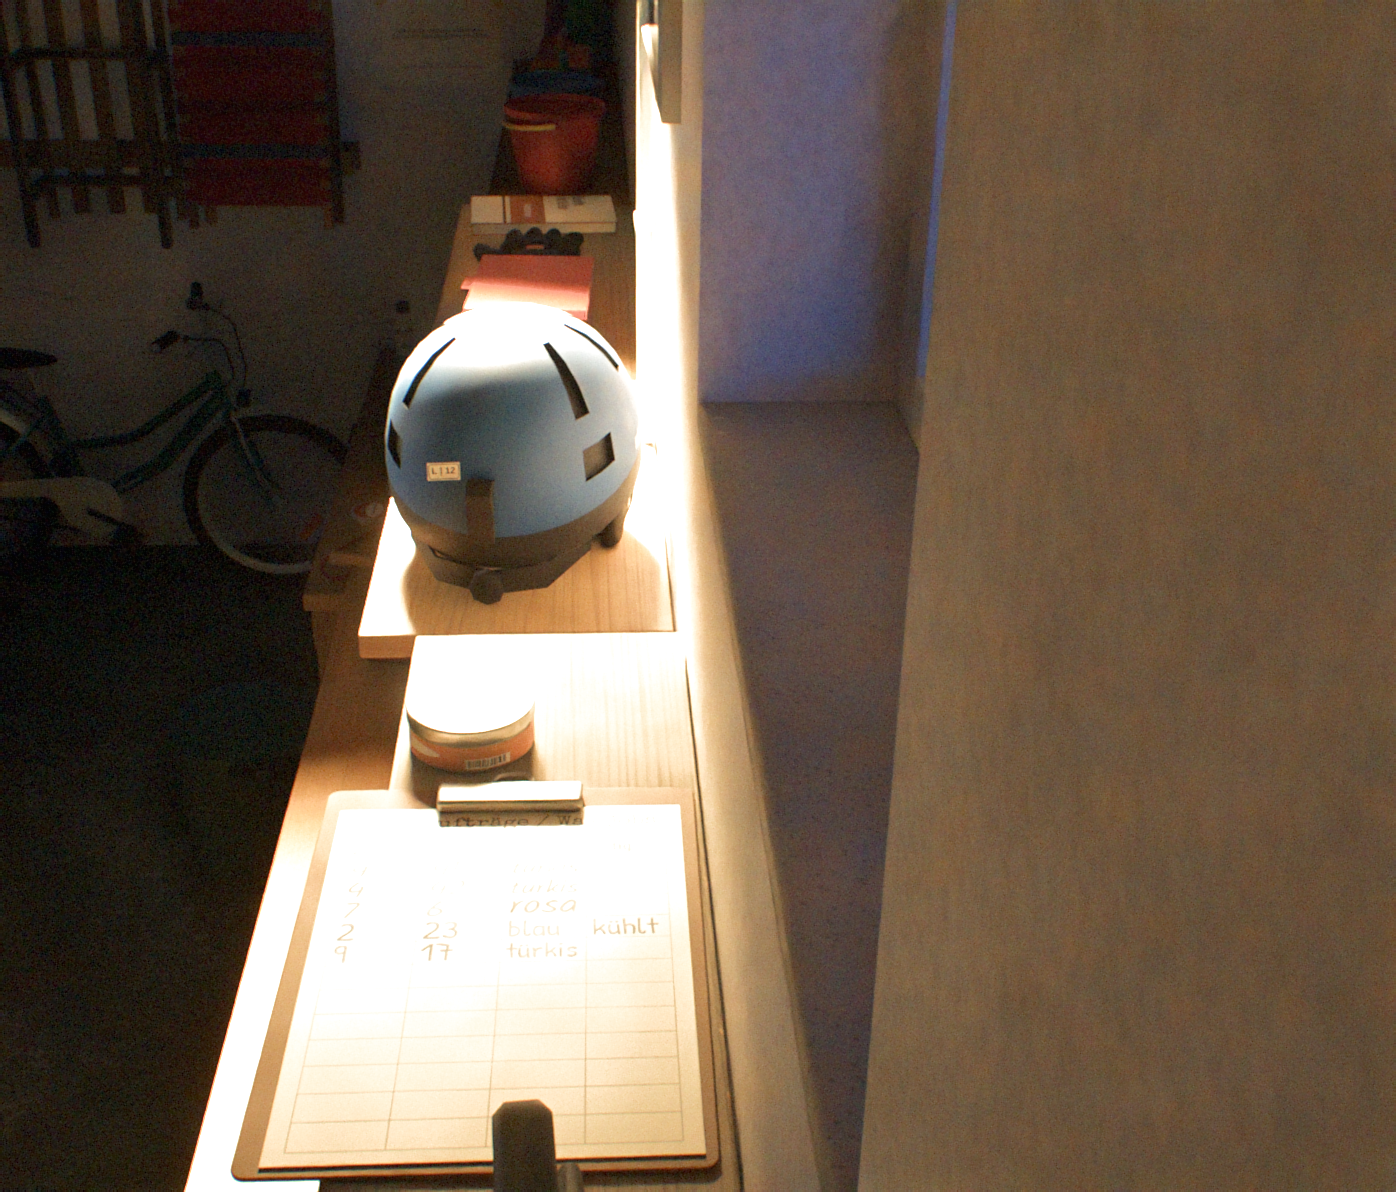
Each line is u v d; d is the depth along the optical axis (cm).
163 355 470.2
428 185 453.9
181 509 491.7
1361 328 15.1
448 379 138.6
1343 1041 15.7
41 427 477.3
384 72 439.7
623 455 144.7
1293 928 16.8
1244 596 17.9
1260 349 17.4
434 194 455.1
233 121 411.9
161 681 427.5
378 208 455.7
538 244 225.2
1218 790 18.7
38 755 396.3
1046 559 25.7
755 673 78.3
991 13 28.8
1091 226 23.2
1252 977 17.8
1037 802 26.4
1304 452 16.4
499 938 94.3
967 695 31.3
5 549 465.4
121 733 405.6
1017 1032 27.9
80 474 455.1
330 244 459.3
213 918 344.8
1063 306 24.6
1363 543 15.1
